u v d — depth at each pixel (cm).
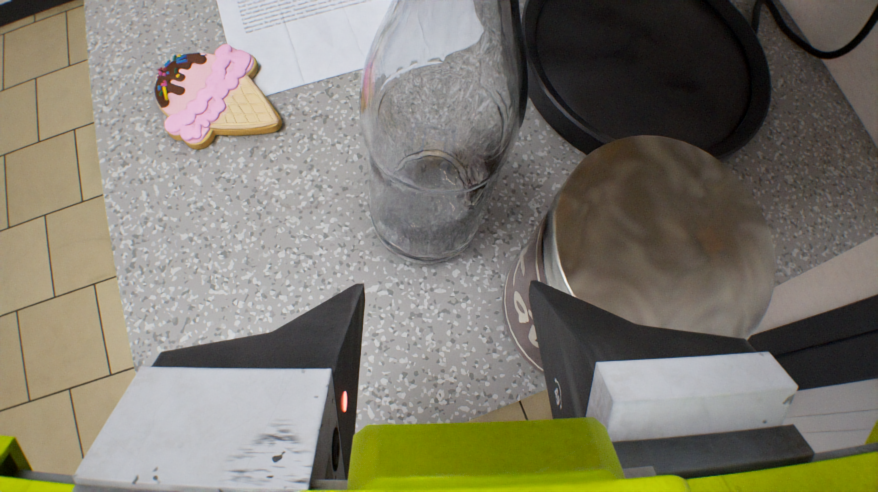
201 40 35.2
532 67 33.4
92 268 118.8
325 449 9.0
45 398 108.0
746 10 39.9
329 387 9.6
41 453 104.0
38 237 120.2
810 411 58.9
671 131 33.4
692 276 19.5
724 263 19.7
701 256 19.8
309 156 32.8
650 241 19.8
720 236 20.1
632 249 19.7
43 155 127.5
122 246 30.0
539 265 21.9
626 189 20.5
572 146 34.3
